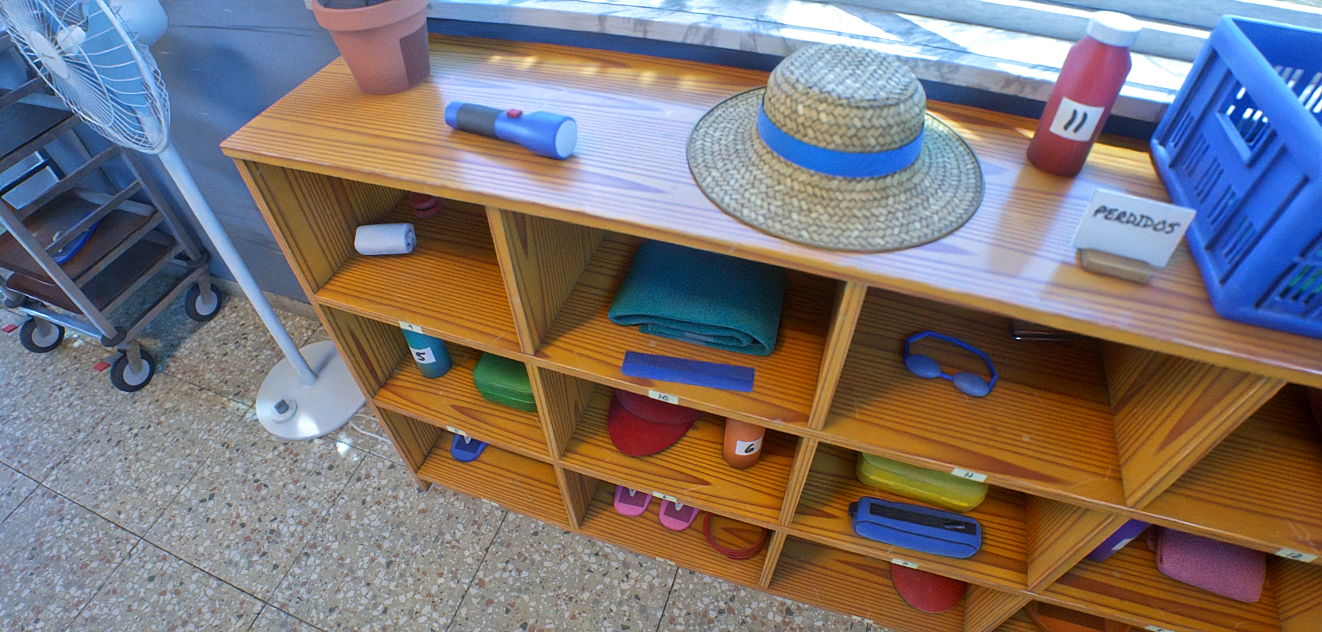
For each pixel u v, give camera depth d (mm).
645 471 1081
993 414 802
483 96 826
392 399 1192
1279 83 491
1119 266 561
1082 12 775
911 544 942
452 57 913
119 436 1574
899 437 786
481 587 1311
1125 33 565
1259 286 490
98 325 1511
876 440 784
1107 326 532
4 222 1260
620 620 1260
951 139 729
